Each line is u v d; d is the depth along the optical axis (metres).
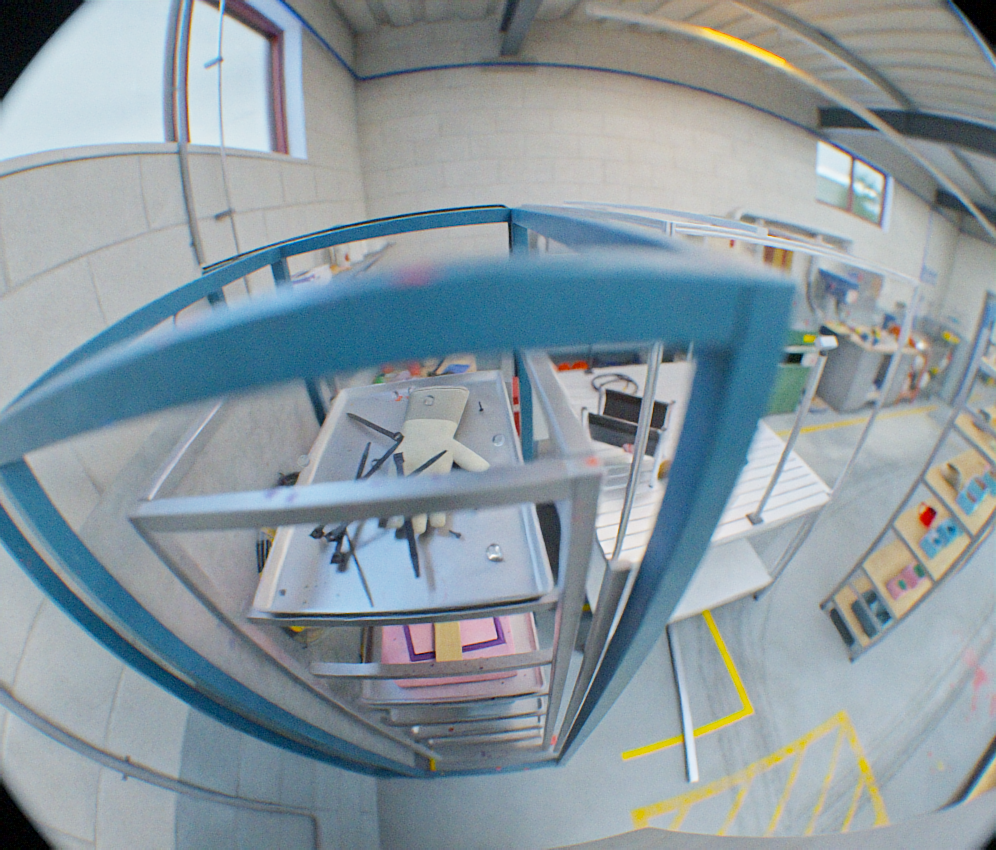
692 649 1.642
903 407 3.463
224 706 0.509
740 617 1.743
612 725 1.378
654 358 0.730
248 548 0.559
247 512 0.249
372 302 0.115
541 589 0.450
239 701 0.380
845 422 3.212
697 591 1.683
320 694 0.519
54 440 0.107
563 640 0.446
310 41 0.906
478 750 1.162
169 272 0.555
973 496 0.802
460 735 0.911
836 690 1.240
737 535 1.234
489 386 0.879
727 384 0.156
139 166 0.362
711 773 1.099
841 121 1.688
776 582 1.881
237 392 0.123
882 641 1.357
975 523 0.749
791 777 0.957
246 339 0.112
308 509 0.255
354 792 0.934
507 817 1.047
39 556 0.197
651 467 1.552
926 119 0.844
